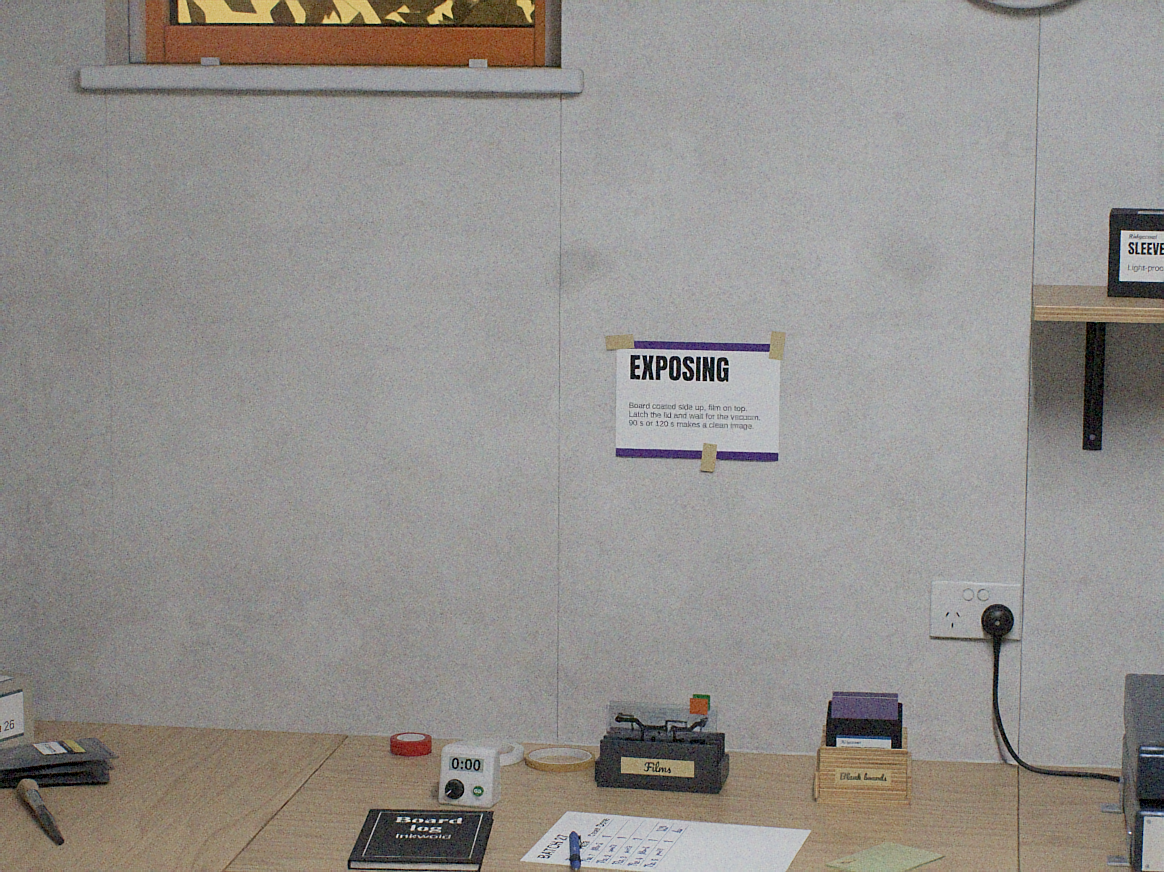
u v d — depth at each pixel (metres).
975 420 3.580
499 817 3.375
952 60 3.521
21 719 3.681
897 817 3.385
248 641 3.766
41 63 3.695
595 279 3.627
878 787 3.434
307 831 3.310
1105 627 3.593
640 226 3.608
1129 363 3.541
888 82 3.536
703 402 3.624
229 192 3.682
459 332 3.663
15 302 3.747
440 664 3.730
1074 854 3.237
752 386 3.613
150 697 3.797
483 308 3.654
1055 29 3.497
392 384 3.686
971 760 3.638
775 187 3.576
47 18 3.686
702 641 3.673
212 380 3.722
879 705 3.435
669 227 3.603
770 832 3.317
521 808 3.414
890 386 3.590
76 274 3.729
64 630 3.802
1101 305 3.284
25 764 3.479
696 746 3.480
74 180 3.711
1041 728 3.623
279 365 3.705
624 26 3.575
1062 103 3.508
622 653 3.692
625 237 3.613
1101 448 3.557
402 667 3.739
